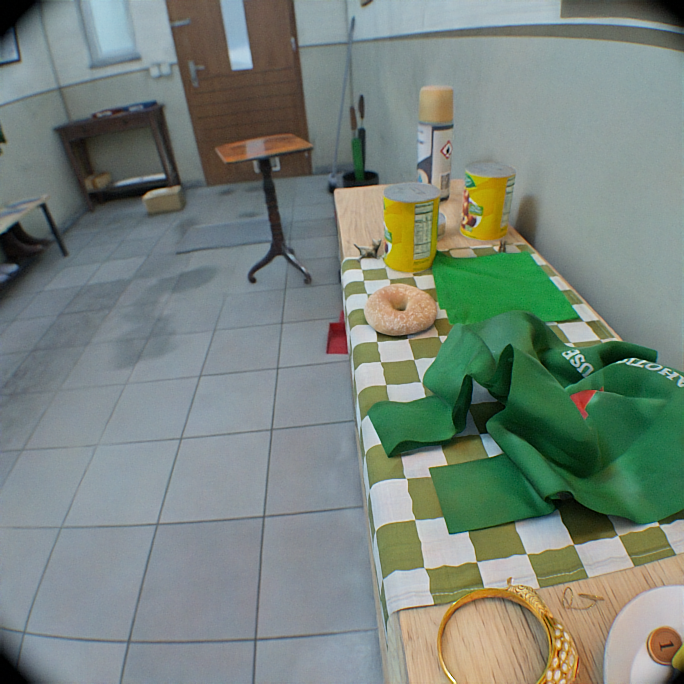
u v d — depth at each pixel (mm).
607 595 230
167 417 1502
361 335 453
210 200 3545
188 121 3538
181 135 3606
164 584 1017
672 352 373
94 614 951
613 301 460
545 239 604
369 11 2007
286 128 3637
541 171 588
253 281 2265
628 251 423
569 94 484
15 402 1618
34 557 1073
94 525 1159
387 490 301
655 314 392
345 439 1369
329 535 1109
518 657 210
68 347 1914
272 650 886
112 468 1328
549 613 205
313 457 1320
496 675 204
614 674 180
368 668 847
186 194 3767
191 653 883
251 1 2986
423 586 245
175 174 3695
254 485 1251
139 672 845
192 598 988
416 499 295
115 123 3199
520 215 677
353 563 1043
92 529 1148
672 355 373
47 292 2412
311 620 937
